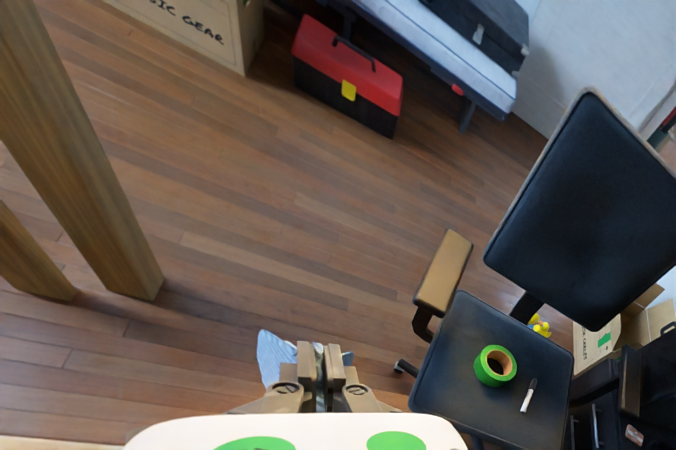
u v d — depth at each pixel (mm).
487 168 2002
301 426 119
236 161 1212
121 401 866
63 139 589
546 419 1046
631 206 784
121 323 912
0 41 474
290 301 1165
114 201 734
